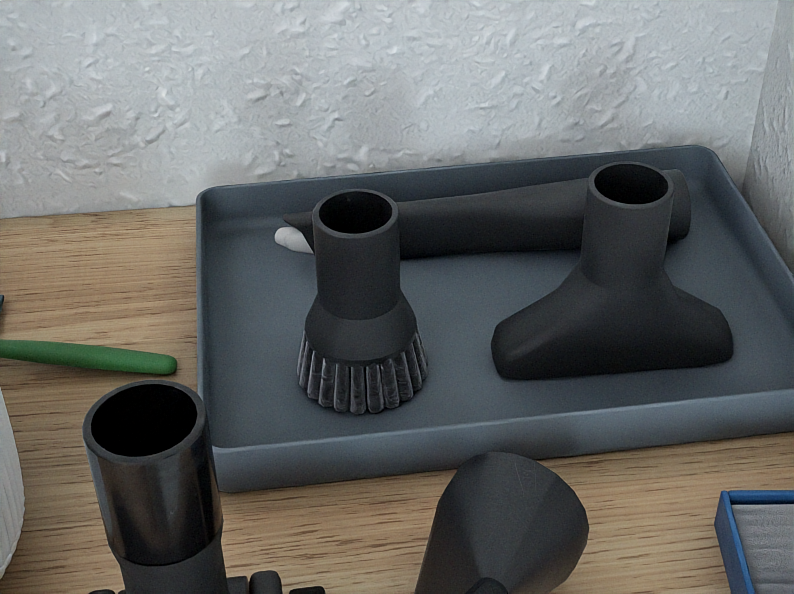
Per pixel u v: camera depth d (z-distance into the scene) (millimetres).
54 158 705
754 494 516
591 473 556
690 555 519
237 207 700
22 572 518
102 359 606
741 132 740
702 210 711
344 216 569
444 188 710
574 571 513
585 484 551
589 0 676
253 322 639
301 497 548
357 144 719
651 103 721
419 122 714
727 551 507
